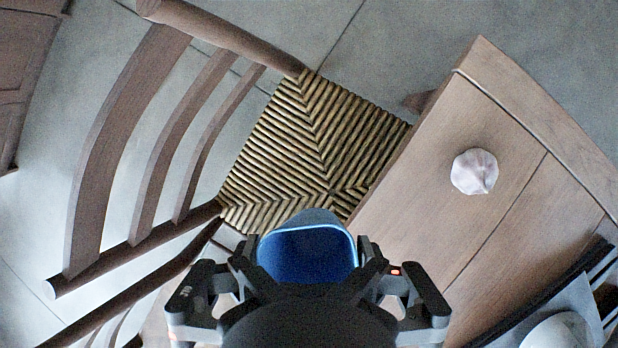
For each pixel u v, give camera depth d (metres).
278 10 1.128
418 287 0.181
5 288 1.650
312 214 0.281
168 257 1.374
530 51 1.023
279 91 0.732
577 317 0.370
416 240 0.448
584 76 0.998
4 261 1.598
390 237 0.453
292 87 0.721
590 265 0.385
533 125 0.396
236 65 1.185
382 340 0.119
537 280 0.433
